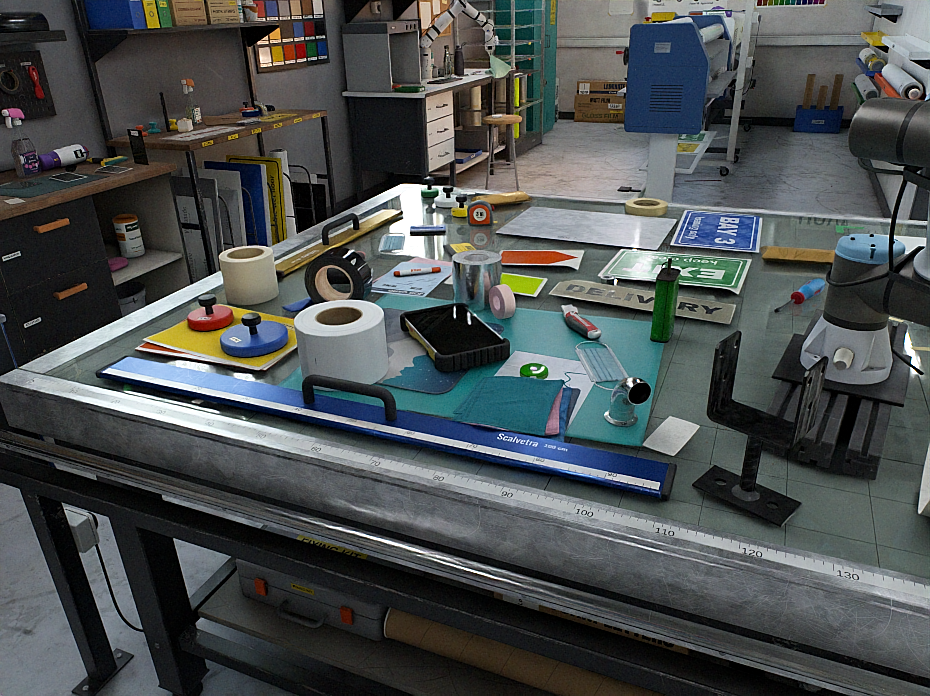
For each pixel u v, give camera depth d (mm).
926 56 4150
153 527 1195
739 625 858
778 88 8633
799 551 833
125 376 1253
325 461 1029
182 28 3564
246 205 4102
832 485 959
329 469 1032
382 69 5237
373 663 1503
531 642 948
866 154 915
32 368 1325
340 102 5448
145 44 3734
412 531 1016
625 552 881
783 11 8292
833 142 7741
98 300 2937
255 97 4495
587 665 924
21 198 2650
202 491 1117
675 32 4479
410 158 5492
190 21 3655
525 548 943
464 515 963
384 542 999
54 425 1268
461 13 7165
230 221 3750
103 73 3531
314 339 1171
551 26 8386
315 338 1169
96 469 1199
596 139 8326
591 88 9297
